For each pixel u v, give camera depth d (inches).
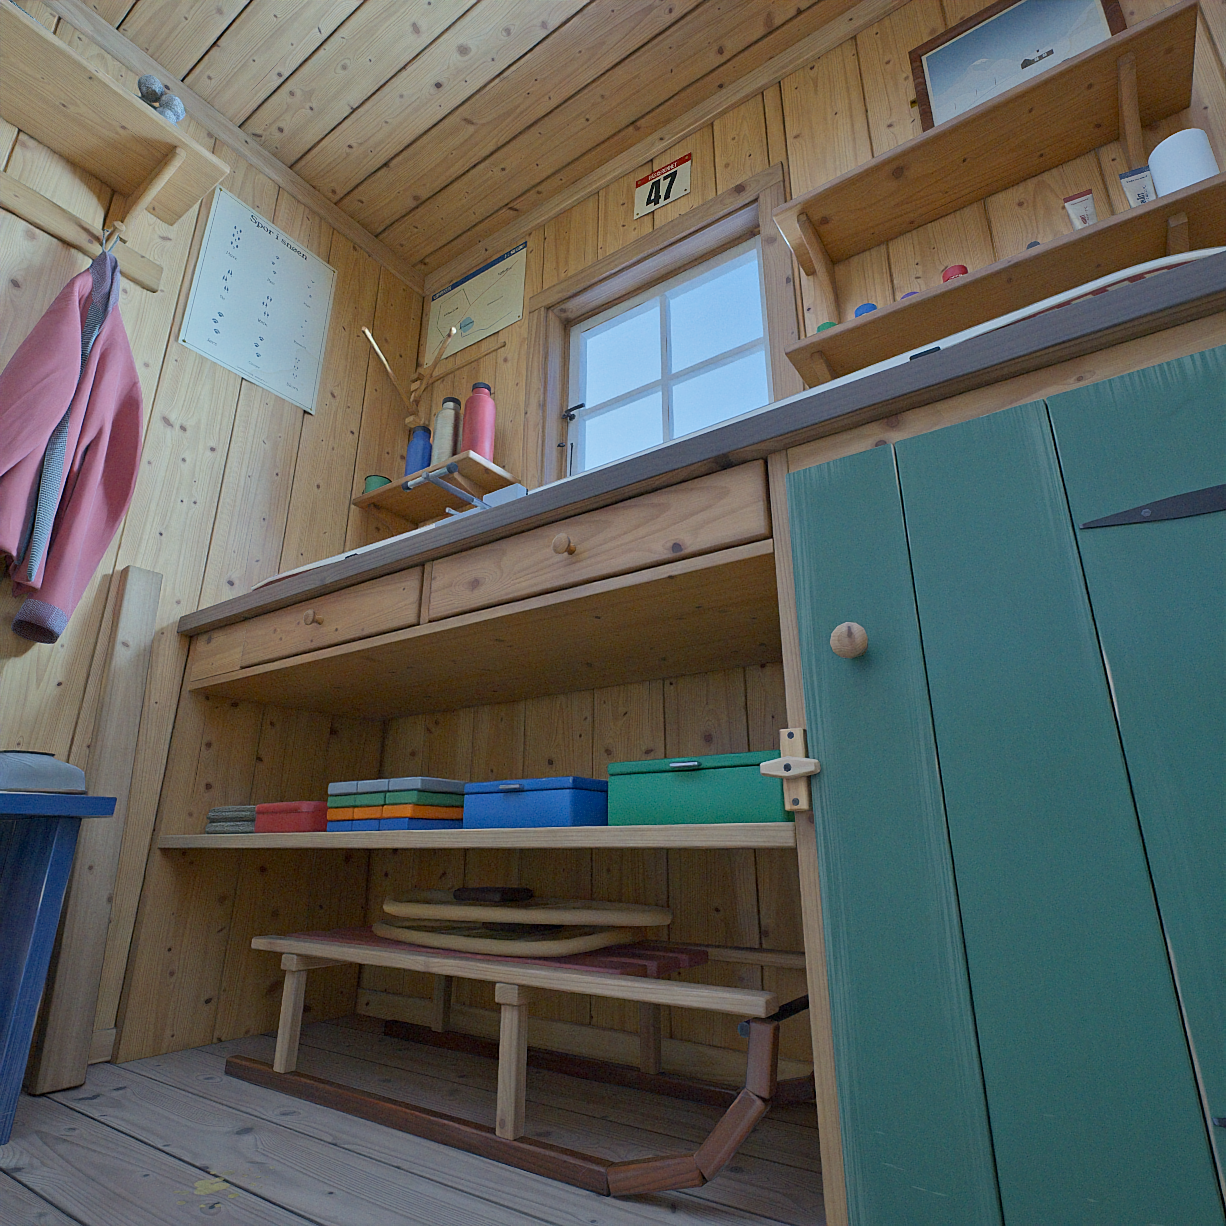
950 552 26.96
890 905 24.99
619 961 39.87
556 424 76.68
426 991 64.23
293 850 65.55
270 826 51.12
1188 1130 19.41
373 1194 32.31
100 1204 31.39
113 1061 52.02
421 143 77.68
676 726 56.78
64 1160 35.83
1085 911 21.89
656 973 39.62
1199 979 20.07
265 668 54.29
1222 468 22.85
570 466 75.20
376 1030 61.58
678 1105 43.57
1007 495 26.34
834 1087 25.30
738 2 64.74
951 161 50.60
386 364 78.49
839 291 58.78
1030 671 24.42
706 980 50.10
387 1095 45.32
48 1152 36.77
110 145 60.50
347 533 79.19
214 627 60.34
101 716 54.03
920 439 28.79
